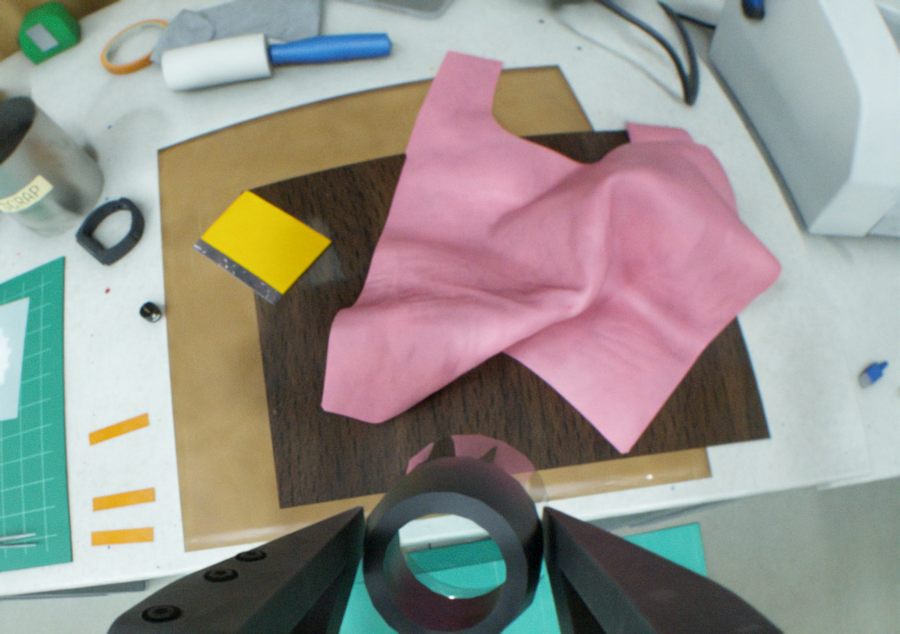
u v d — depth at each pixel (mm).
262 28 469
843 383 292
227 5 488
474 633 117
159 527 463
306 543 116
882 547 875
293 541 118
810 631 945
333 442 422
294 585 100
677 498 342
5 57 620
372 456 413
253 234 451
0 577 512
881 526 879
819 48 209
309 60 436
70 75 553
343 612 133
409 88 420
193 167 481
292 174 449
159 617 85
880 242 333
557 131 377
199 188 476
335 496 419
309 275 437
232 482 446
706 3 391
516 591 111
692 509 756
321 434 426
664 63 340
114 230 502
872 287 343
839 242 357
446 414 398
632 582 80
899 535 854
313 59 433
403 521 117
